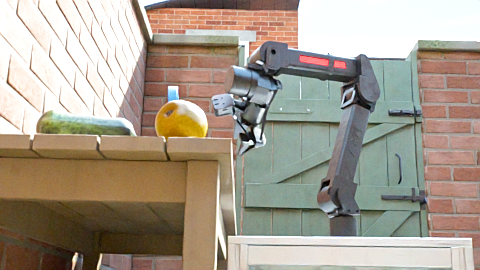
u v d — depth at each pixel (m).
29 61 1.337
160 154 0.813
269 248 1.172
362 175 2.728
